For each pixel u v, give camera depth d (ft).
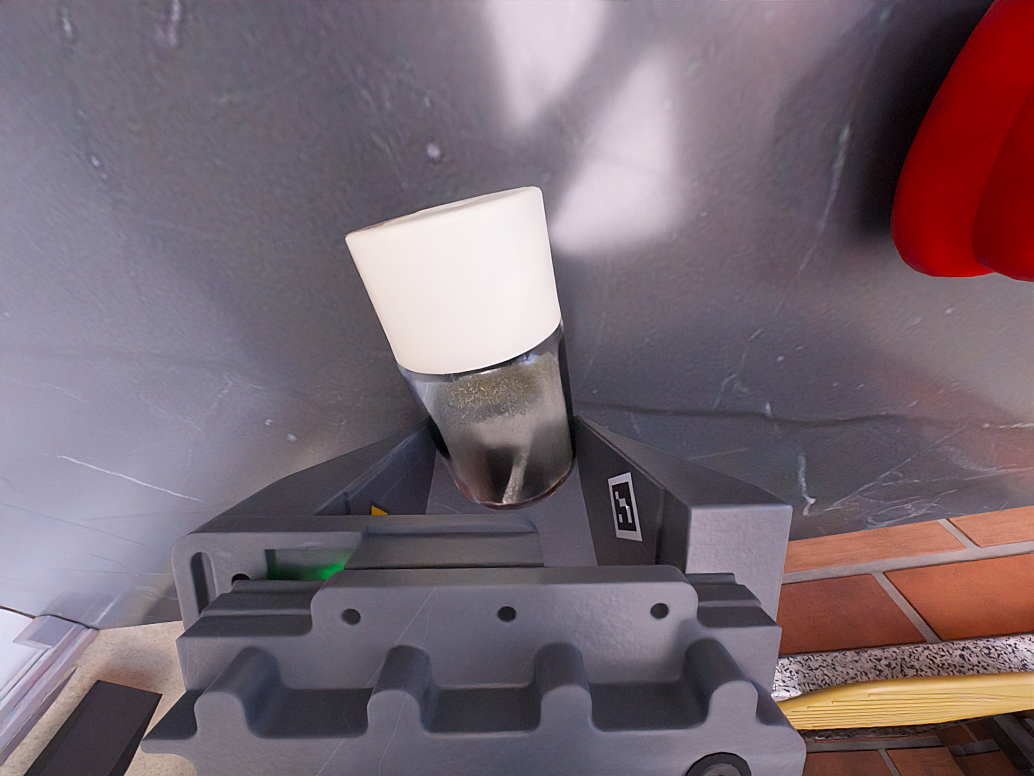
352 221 0.384
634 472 0.257
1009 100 0.231
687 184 0.360
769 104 0.317
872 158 0.343
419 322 0.265
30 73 0.302
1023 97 0.225
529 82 0.308
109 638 1.822
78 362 0.508
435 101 0.317
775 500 0.198
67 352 0.496
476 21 0.284
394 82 0.308
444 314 0.257
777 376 0.522
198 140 0.335
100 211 0.376
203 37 0.289
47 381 0.531
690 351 0.493
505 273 0.253
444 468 0.668
